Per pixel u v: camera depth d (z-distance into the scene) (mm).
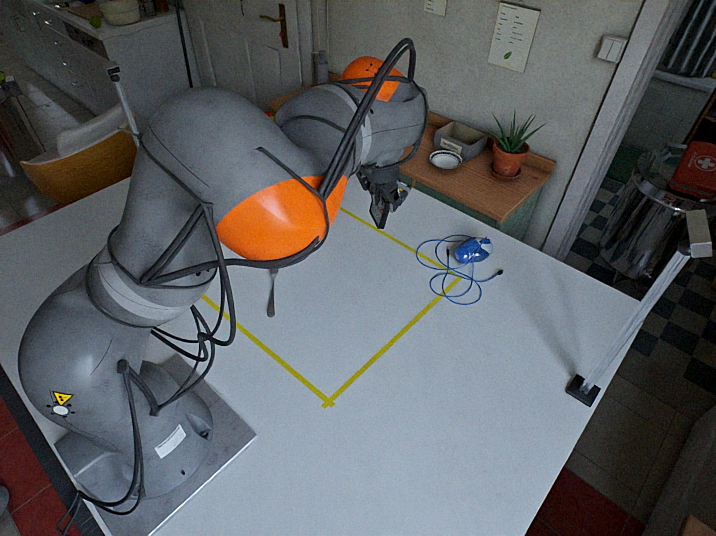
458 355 1132
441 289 1290
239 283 1304
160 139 462
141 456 675
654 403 1930
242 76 2807
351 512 876
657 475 1717
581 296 1272
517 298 1266
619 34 1352
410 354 1134
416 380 1082
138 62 2857
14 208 2881
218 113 448
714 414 1689
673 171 2088
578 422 1007
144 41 2821
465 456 953
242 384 1073
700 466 1494
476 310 1235
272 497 895
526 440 978
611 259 2367
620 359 1124
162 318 584
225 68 2901
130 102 2944
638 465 1744
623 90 1407
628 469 1733
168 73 3036
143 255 521
